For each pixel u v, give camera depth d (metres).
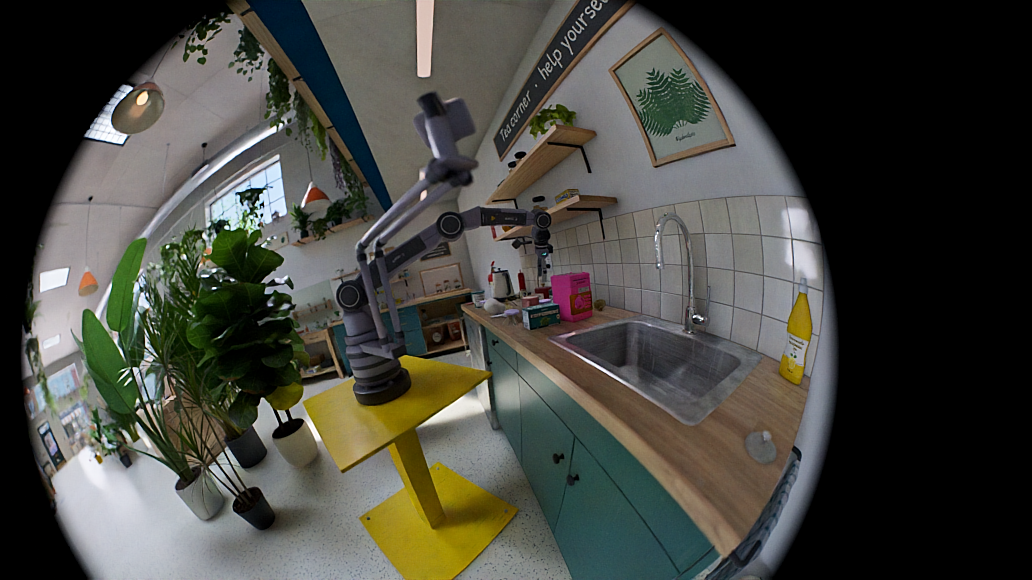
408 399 0.694
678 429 0.207
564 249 1.124
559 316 0.801
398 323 0.535
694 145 0.175
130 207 1.487
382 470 1.512
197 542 0.775
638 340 0.635
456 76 0.729
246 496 1.074
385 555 0.870
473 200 2.509
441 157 0.224
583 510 0.462
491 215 0.573
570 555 0.517
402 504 1.183
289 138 2.697
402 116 1.094
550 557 0.686
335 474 1.533
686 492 0.134
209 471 0.810
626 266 0.705
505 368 1.098
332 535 1.014
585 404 0.386
